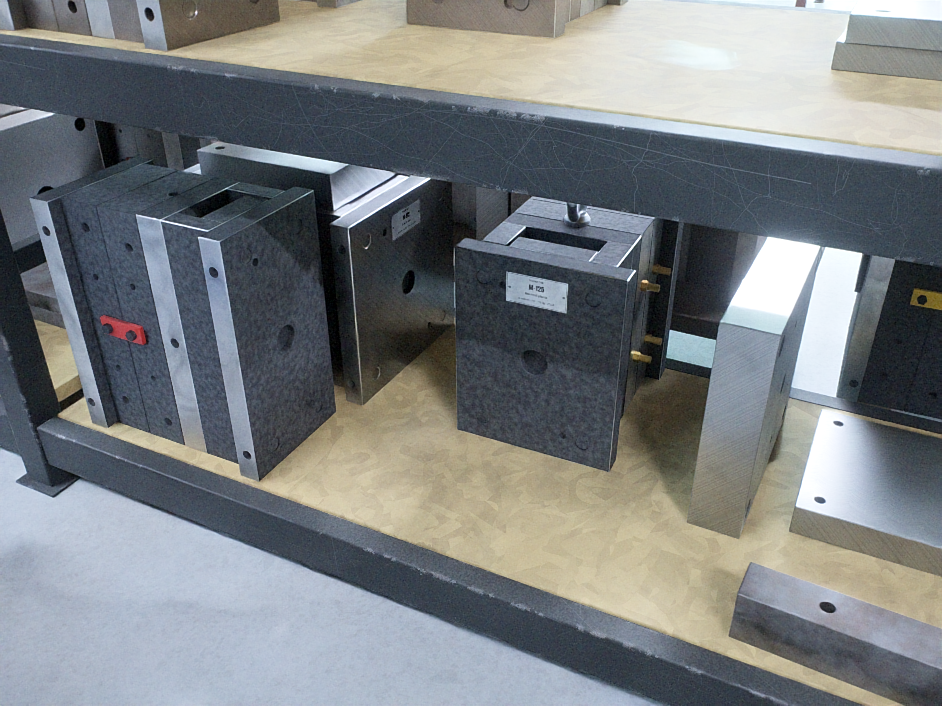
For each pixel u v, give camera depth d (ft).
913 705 2.410
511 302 3.127
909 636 2.404
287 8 3.066
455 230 4.854
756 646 2.594
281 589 3.237
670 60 2.385
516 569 2.873
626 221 3.315
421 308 3.944
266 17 2.801
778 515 3.099
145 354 3.281
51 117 4.545
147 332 3.213
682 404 3.694
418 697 2.836
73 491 3.714
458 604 2.875
